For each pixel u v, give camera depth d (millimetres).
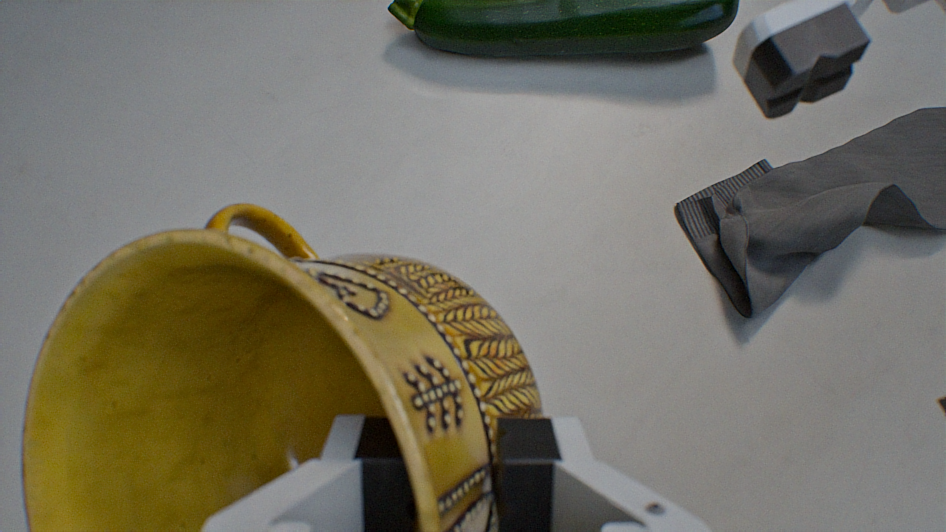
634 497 95
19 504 330
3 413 347
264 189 394
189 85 423
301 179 396
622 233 379
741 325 357
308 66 426
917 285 364
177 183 396
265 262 105
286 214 387
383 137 406
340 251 378
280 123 411
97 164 402
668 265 371
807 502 323
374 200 390
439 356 124
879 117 404
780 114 141
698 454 333
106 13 446
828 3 128
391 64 426
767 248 352
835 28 127
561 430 114
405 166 398
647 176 392
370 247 378
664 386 346
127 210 390
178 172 399
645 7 381
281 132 408
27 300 371
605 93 414
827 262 370
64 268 377
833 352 351
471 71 422
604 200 387
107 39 438
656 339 355
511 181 392
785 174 382
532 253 375
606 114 408
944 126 394
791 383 345
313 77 423
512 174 394
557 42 398
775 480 328
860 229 377
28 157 405
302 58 429
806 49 127
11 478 335
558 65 423
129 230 386
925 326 355
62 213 391
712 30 389
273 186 394
